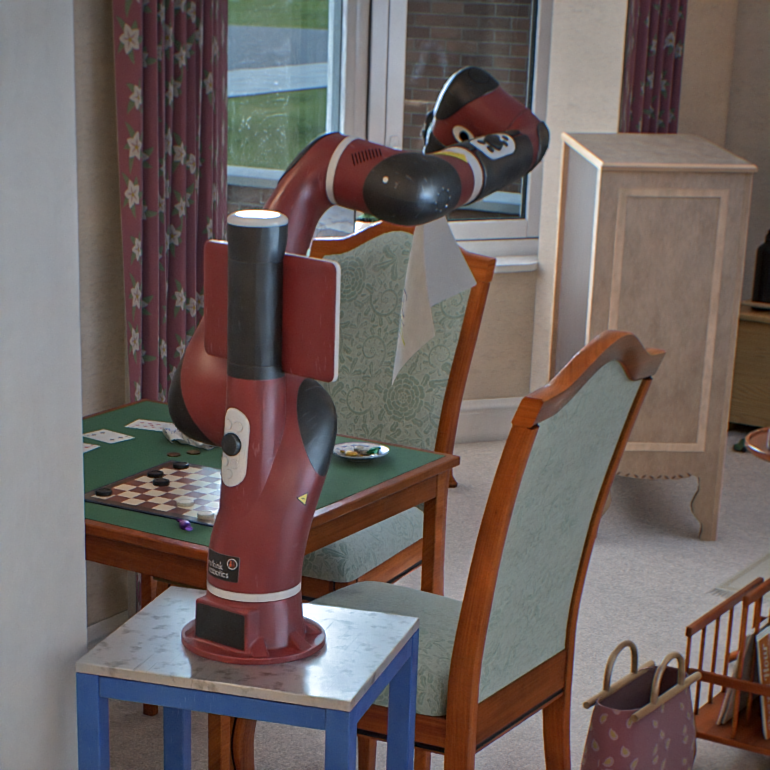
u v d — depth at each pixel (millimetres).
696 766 3973
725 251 5151
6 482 2606
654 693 3635
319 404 2669
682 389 5285
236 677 2630
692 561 5261
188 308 4181
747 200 5103
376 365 4064
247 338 2579
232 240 2548
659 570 5183
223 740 3159
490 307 6307
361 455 3530
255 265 2543
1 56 2426
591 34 5976
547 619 3232
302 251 2853
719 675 3856
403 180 2773
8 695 2706
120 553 3164
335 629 2814
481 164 2895
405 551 3943
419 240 3374
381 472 3475
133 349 4066
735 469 6163
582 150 5396
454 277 3504
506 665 3149
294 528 2660
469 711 3058
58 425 2672
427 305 3336
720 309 5206
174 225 4084
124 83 3880
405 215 2794
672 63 5946
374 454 3546
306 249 2865
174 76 3978
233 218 2539
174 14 3936
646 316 5215
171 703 2649
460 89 3109
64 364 2655
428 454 3598
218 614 2699
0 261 2504
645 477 5374
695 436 5332
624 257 5159
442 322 3981
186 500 3255
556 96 6101
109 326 4137
